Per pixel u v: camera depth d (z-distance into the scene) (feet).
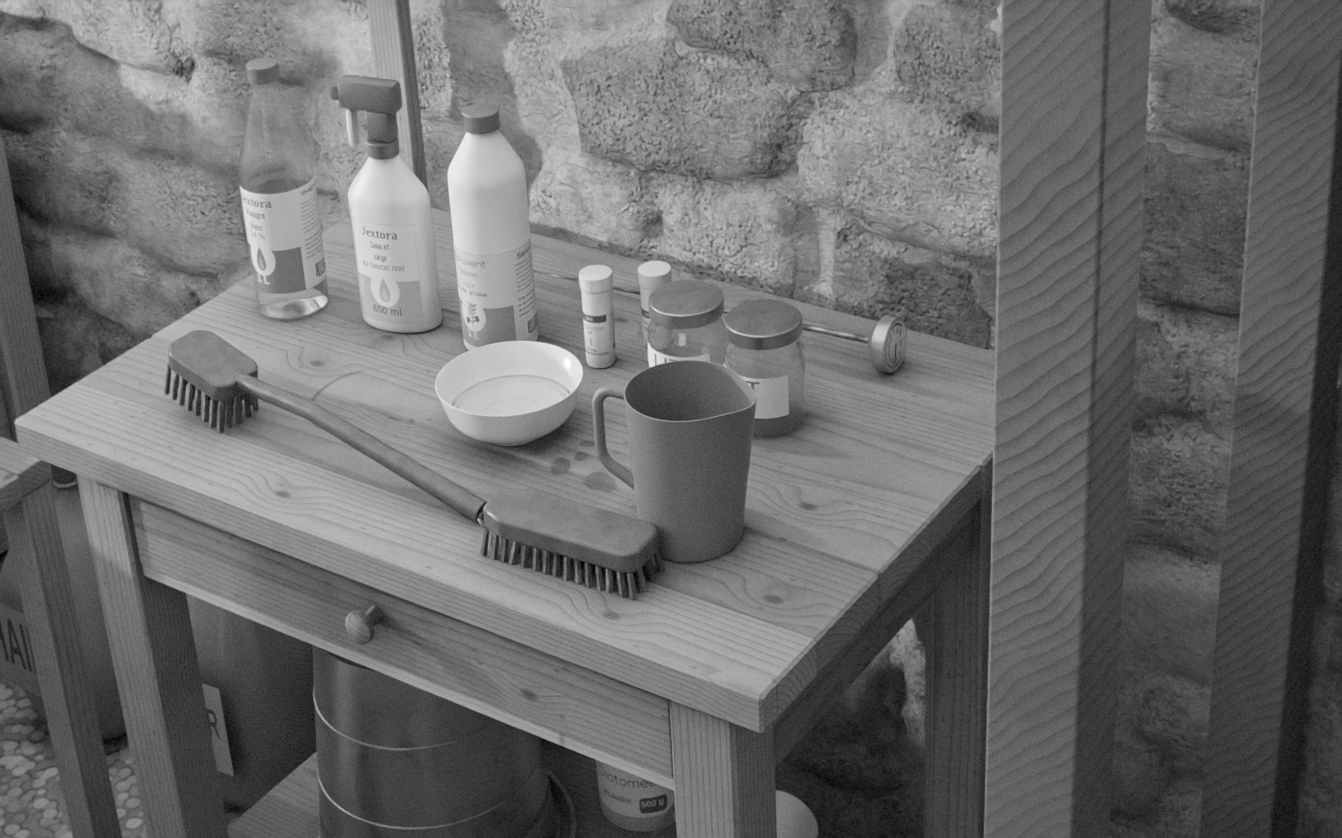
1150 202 7.323
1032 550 5.438
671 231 8.589
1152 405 7.596
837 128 7.945
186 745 8.173
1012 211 5.080
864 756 9.078
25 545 8.234
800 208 8.253
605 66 8.373
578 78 8.498
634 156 8.495
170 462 7.315
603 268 7.585
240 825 8.781
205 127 9.925
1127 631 8.100
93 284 10.824
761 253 8.358
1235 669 7.389
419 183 7.798
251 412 7.571
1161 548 7.867
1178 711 8.073
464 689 6.967
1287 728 7.449
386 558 6.744
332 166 9.506
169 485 7.239
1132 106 4.973
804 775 9.398
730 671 6.144
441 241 8.646
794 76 7.914
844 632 6.394
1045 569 5.438
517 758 8.228
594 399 6.667
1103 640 5.598
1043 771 5.703
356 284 8.376
